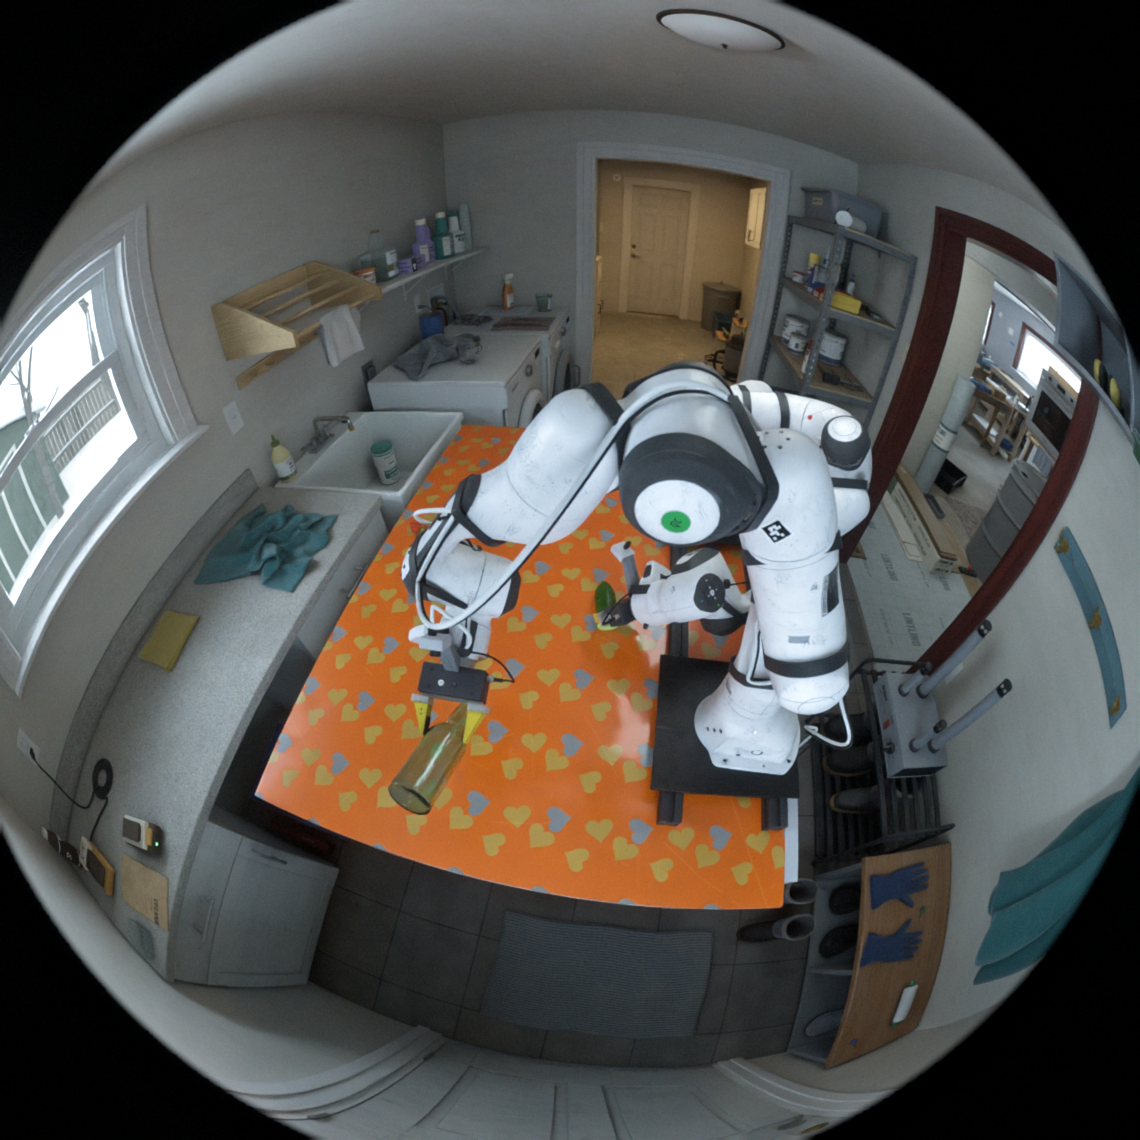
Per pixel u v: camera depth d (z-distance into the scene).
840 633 0.456
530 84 1.095
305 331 1.100
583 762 0.803
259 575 1.103
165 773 0.680
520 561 0.360
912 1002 0.483
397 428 1.900
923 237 1.095
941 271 1.060
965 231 0.756
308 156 0.995
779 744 0.691
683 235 4.933
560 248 2.395
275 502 1.336
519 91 1.203
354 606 1.061
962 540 2.550
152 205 0.457
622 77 0.964
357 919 1.182
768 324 2.469
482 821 0.723
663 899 0.620
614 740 0.833
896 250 1.235
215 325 1.007
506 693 0.905
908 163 0.862
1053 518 0.680
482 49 0.611
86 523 0.723
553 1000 1.018
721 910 1.224
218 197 0.723
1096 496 0.460
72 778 0.548
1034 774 0.601
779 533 0.380
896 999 0.531
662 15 0.282
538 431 0.399
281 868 0.922
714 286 4.939
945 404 2.482
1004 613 0.923
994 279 1.498
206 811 0.659
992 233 0.570
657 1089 0.595
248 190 0.832
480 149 1.893
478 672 0.675
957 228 0.802
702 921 1.203
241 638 0.953
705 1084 0.580
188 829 0.606
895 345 1.592
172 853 0.555
